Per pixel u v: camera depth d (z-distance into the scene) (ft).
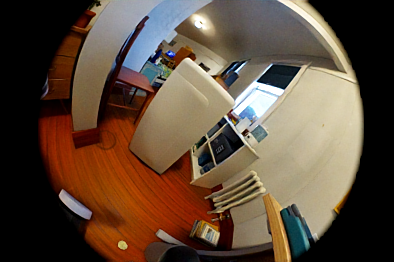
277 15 1.605
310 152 1.445
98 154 1.332
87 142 1.122
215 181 3.153
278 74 3.889
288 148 2.144
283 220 0.265
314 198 0.647
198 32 10.165
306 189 1.034
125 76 1.870
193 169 3.383
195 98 1.536
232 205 2.053
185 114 1.646
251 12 2.638
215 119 1.651
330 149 0.867
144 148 2.013
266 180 2.202
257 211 1.754
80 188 0.521
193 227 1.633
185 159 3.890
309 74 2.055
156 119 1.720
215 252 0.716
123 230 0.645
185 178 3.073
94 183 0.872
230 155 2.683
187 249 0.707
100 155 1.368
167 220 1.476
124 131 2.454
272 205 0.411
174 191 2.348
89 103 0.853
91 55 0.433
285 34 2.393
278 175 1.986
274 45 3.967
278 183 1.844
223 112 1.596
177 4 1.496
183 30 12.092
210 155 4.234
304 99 2.160
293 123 2.326
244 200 1.922
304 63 2.301
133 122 2.980
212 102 1.551
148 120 1.741
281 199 1.477
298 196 1.112
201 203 2.593
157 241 0.868
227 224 1.999
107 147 1.658
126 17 0.405
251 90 5.653
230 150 2.650
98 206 0.632
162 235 1.009
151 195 1.770
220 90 1.485
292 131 2.256
